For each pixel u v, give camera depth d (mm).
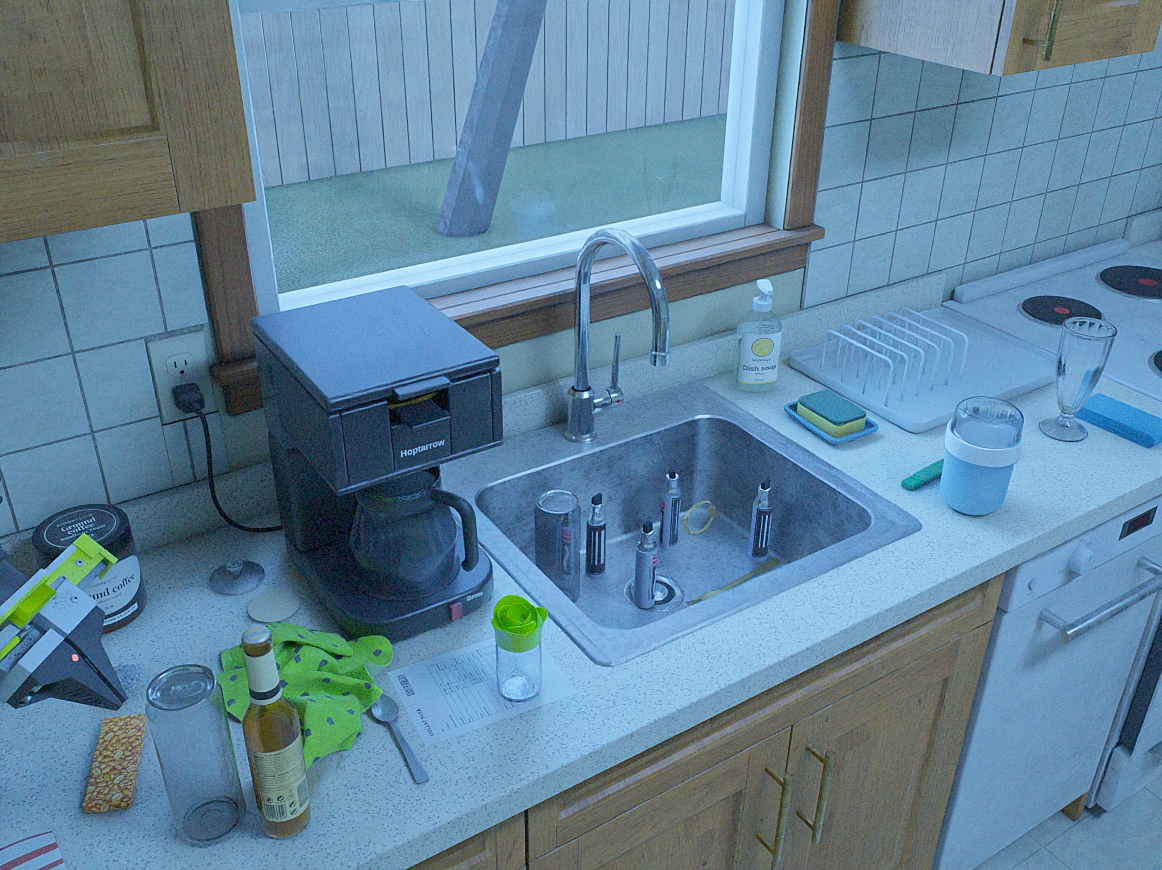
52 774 1101
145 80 916
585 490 1681
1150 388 1852
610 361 1764
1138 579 1816
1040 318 2083
